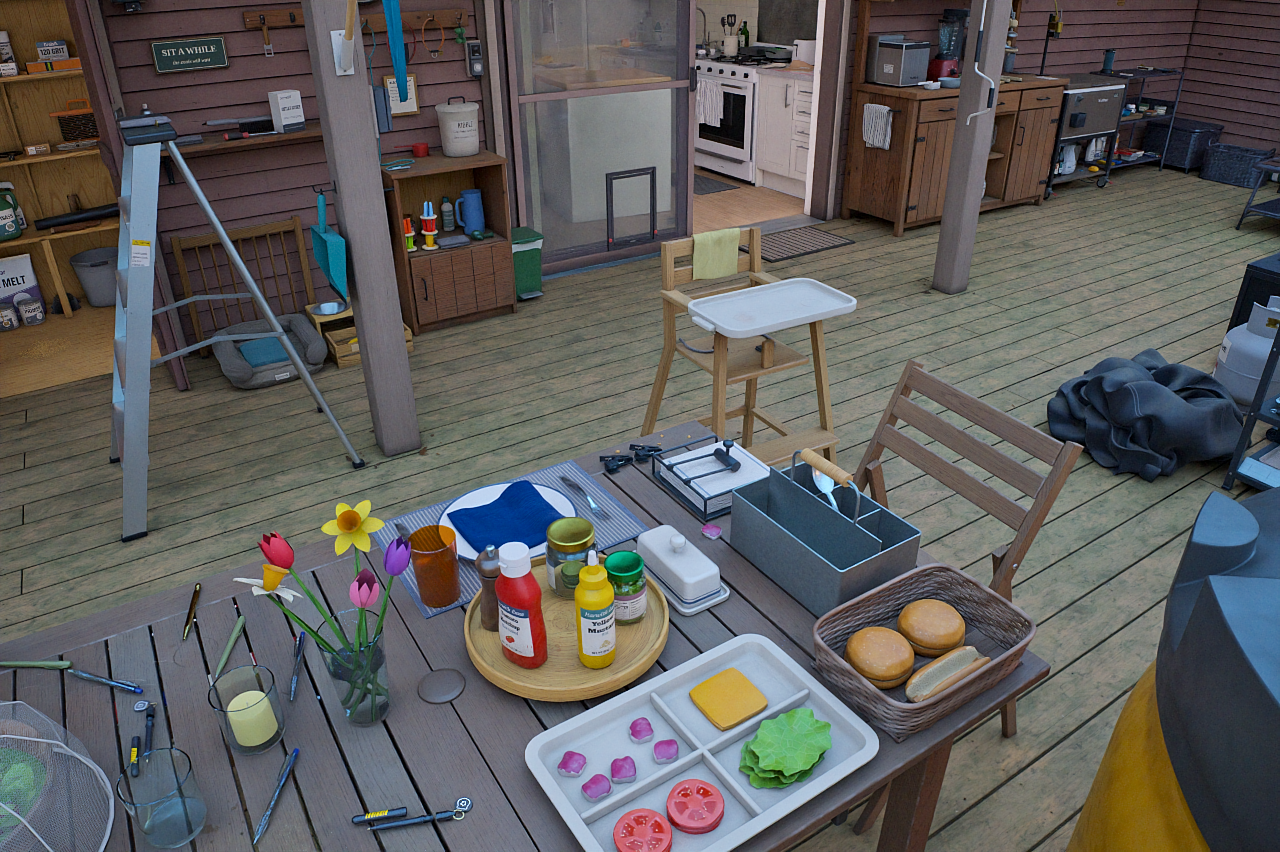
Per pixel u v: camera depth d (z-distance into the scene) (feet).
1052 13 21.246
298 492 9.972
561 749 3.696
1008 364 12.880
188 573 8.653
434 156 13.832
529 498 5.321
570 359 13.151
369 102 8.817
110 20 11.166
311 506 9.731
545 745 3.654
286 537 9.207
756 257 8.944
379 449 10.823
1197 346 13.423
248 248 13.353
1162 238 18.603
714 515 5.233
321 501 9.804
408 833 3.360
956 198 14.756
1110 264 16.994
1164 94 25.457
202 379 12.690
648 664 4.037
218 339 9.054
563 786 3.539
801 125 20.562
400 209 13.018
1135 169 24.706
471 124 13.602
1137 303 15.086
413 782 3.799
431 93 13.915
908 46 17.275
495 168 13.843
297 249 13.570
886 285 15.919
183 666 4.163
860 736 3.679
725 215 20.189
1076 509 9.497
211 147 11.778
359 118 8.829
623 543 5.039
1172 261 17.183
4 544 9.079
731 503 5.315
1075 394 10.822
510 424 11.366
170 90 11.904
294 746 3.739
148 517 9.530
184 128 12.175
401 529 5.129
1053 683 7.226
